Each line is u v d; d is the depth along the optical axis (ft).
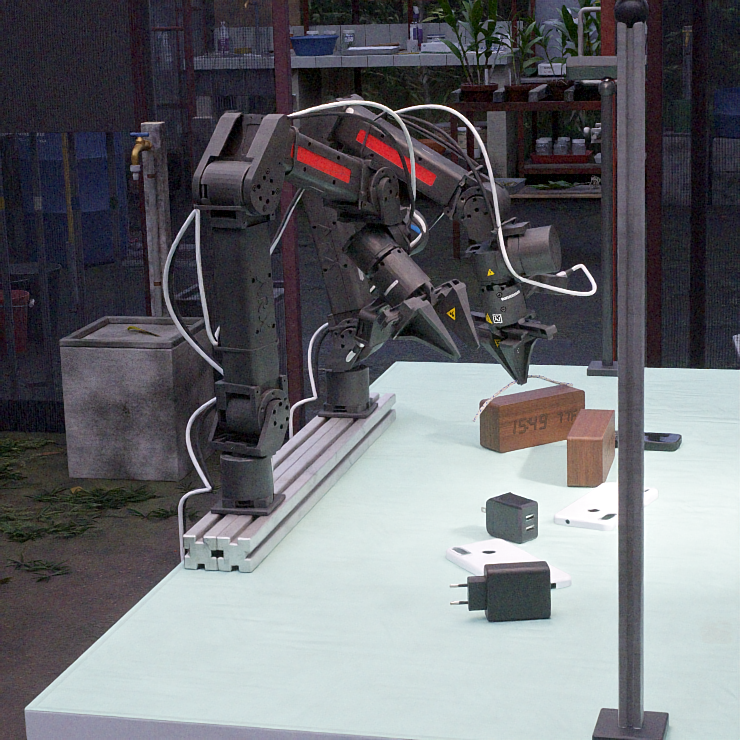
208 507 15.874
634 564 5.049
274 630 6.101
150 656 5.908
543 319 23.448
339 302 8.249
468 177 7.928
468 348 21.887
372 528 7.151
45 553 14.766
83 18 17.458
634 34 4.729
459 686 5.588
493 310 8.065
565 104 27.348
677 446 8.100
